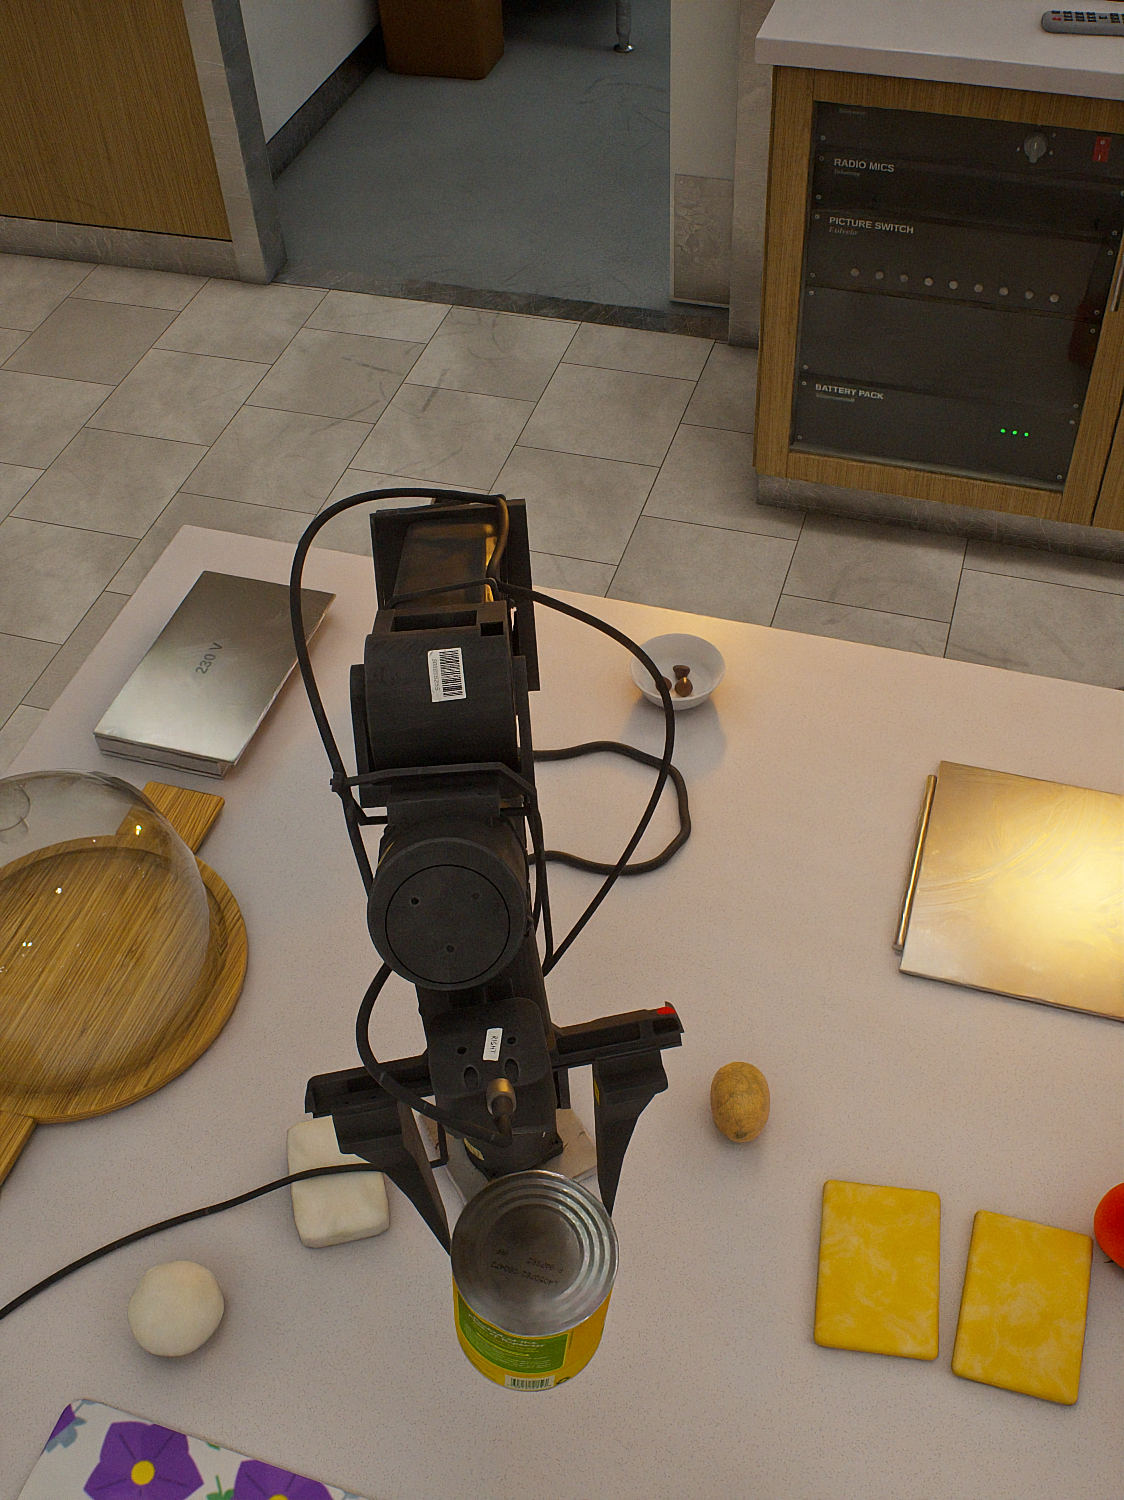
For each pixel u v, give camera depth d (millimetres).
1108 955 1107
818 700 1300
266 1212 1010
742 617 2715
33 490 3062
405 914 598
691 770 1254
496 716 641
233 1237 999
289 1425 915
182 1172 1032
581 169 3850
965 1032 1077
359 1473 894
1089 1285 942
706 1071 1066
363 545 2895
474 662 642
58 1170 1036
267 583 1392
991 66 2126
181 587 1436
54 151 3453
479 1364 745
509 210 3725
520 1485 886
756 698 1305
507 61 4305
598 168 3850
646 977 1121
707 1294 959
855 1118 1036
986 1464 880
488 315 3411
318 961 1144
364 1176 1001
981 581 2750
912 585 2751
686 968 1125
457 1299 702
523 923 599
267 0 3664
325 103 4067
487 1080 598
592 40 4376
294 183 3874
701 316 3364
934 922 1134
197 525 2960
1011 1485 872
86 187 3500
